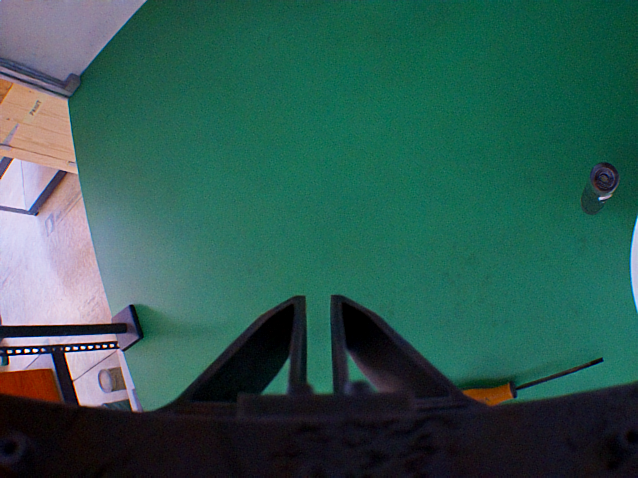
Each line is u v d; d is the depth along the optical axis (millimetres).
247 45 644
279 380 559
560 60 439
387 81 533
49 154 1930
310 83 583
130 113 757
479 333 456
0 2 619
